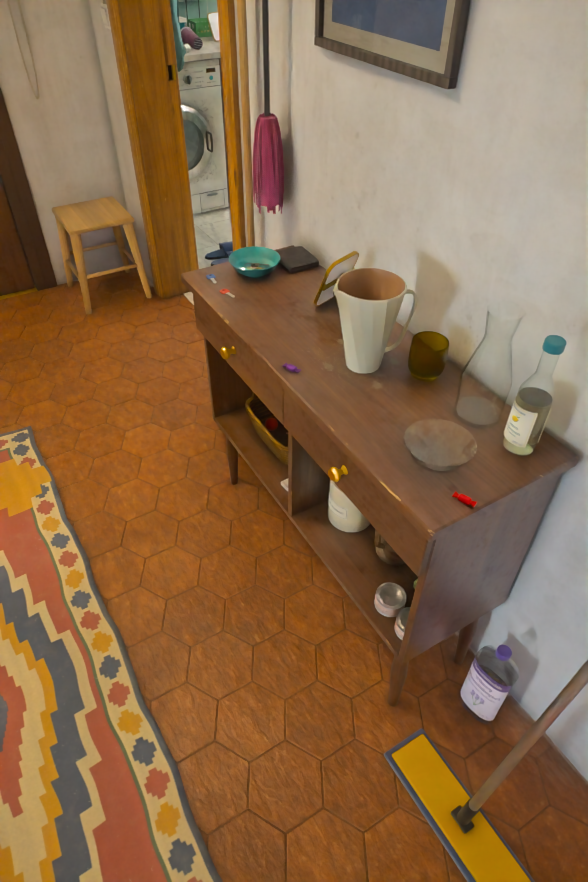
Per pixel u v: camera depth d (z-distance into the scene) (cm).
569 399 112.3
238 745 153.4
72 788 145.5
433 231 127.7
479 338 127.0
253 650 172.4
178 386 261.5
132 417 246.2
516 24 96.1
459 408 123.1
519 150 103.3
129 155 284.6
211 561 194.5
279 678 166.3
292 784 146.9
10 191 286.5
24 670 166.8
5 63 258.4
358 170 142.2
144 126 261.6
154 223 289.3
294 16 143.1
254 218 196.7
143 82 251.4
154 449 232.5
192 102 351.5
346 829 140.1
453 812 139.5
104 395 256.5
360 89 132.1
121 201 317.0
